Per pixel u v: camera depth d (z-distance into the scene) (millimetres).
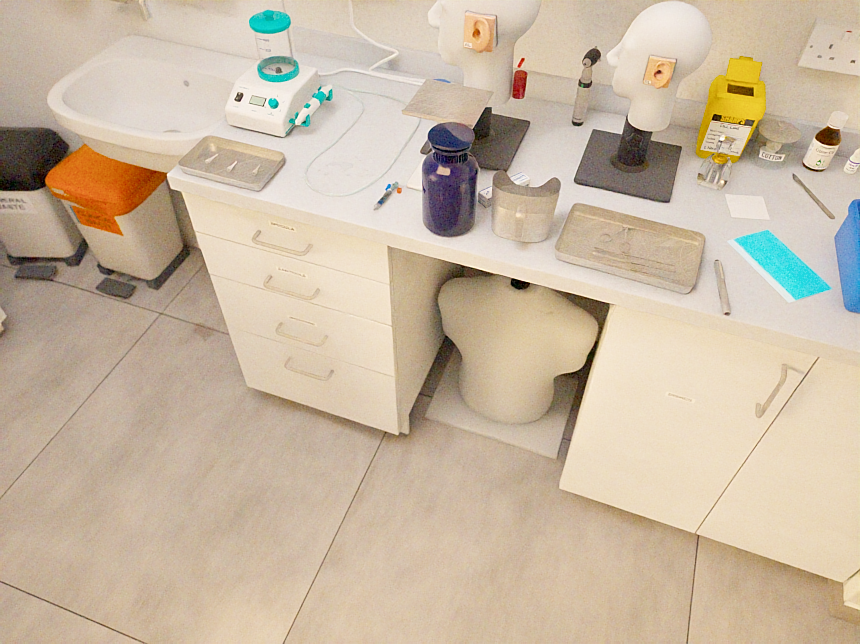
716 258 1289
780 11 1364
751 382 1312
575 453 1697
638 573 1796
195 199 1513
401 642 1679
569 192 1419
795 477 1465
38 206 2321
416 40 1684
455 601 1745
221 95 1858
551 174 1460
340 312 1624
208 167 1467
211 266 1677
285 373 1926
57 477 1972
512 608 1734
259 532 1863
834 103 1450
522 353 1795
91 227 2304
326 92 1574
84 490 1945
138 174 2194
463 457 2020
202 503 1919
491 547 1839
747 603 1749
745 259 1286
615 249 1303
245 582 1774
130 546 1837
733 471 1526
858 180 1449
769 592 1768
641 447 1583
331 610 1728
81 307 2410
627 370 1412
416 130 1568
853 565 1618
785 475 1472
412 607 1734
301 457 2017
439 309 2015
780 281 1246
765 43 1414
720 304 1210
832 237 1329
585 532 1869
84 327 2349
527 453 2031
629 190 1402
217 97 1869
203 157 1491
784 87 1462
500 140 1516
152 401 2147
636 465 1641
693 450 1523
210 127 1658
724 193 1419
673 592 1765
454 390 2160
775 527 1620
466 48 1329
